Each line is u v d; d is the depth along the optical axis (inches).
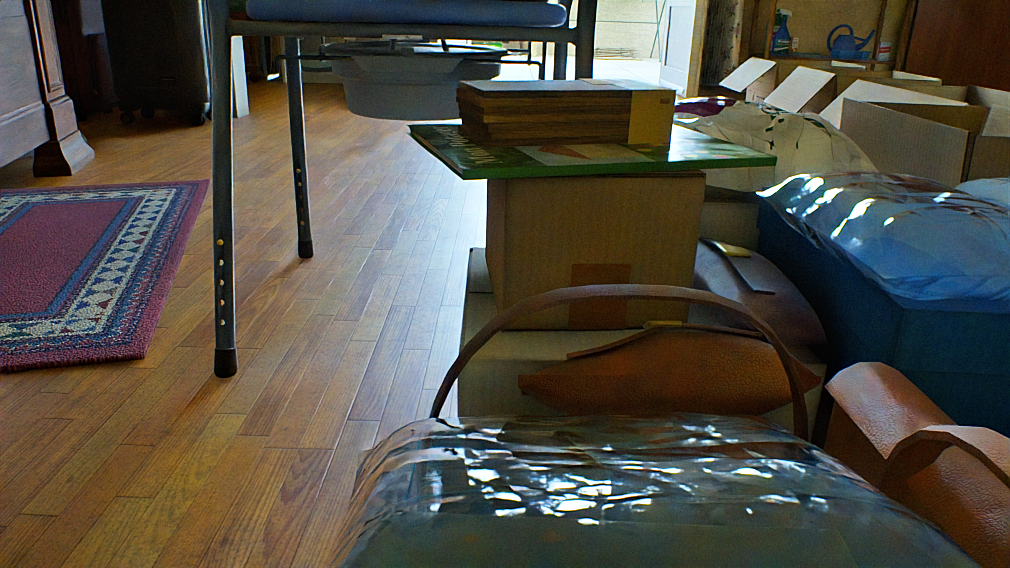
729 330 19.25
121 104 107.49
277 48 180.58
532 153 22.35
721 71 176.24
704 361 18.43
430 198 71.36
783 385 18.24
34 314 42.31
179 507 27.04
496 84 24.22
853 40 172.45
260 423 32.70
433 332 42.34
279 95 146.48
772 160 23.10
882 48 166.64
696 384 18.33
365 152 92.40
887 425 15.13
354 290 48.15
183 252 54.27
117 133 101.93
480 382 21.80
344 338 41.25
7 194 68.05
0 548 24.53
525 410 22.16
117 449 30.39
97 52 107.60
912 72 168.86
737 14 170.60
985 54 165.96
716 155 22.95
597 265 22.57
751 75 109.38
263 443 31.22
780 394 18.29
